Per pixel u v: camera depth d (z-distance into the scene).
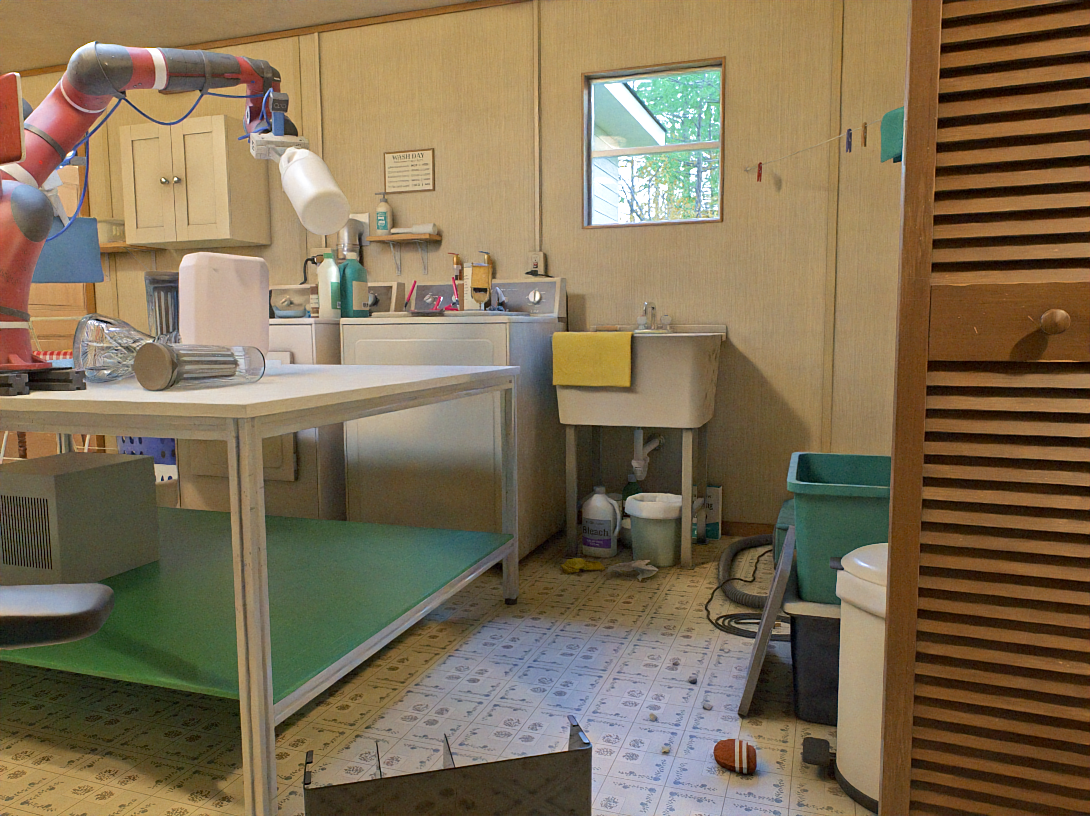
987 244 1.048
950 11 1.033
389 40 3.722
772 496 3.356
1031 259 1.023
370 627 1.769
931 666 1.119
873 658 1.449
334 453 3.161
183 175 3.813
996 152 1.030
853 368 3.203
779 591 1.764
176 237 3.866
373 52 3.755
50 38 3.962
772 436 3.332
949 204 1.057
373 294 3.608
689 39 3.284
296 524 2.710
